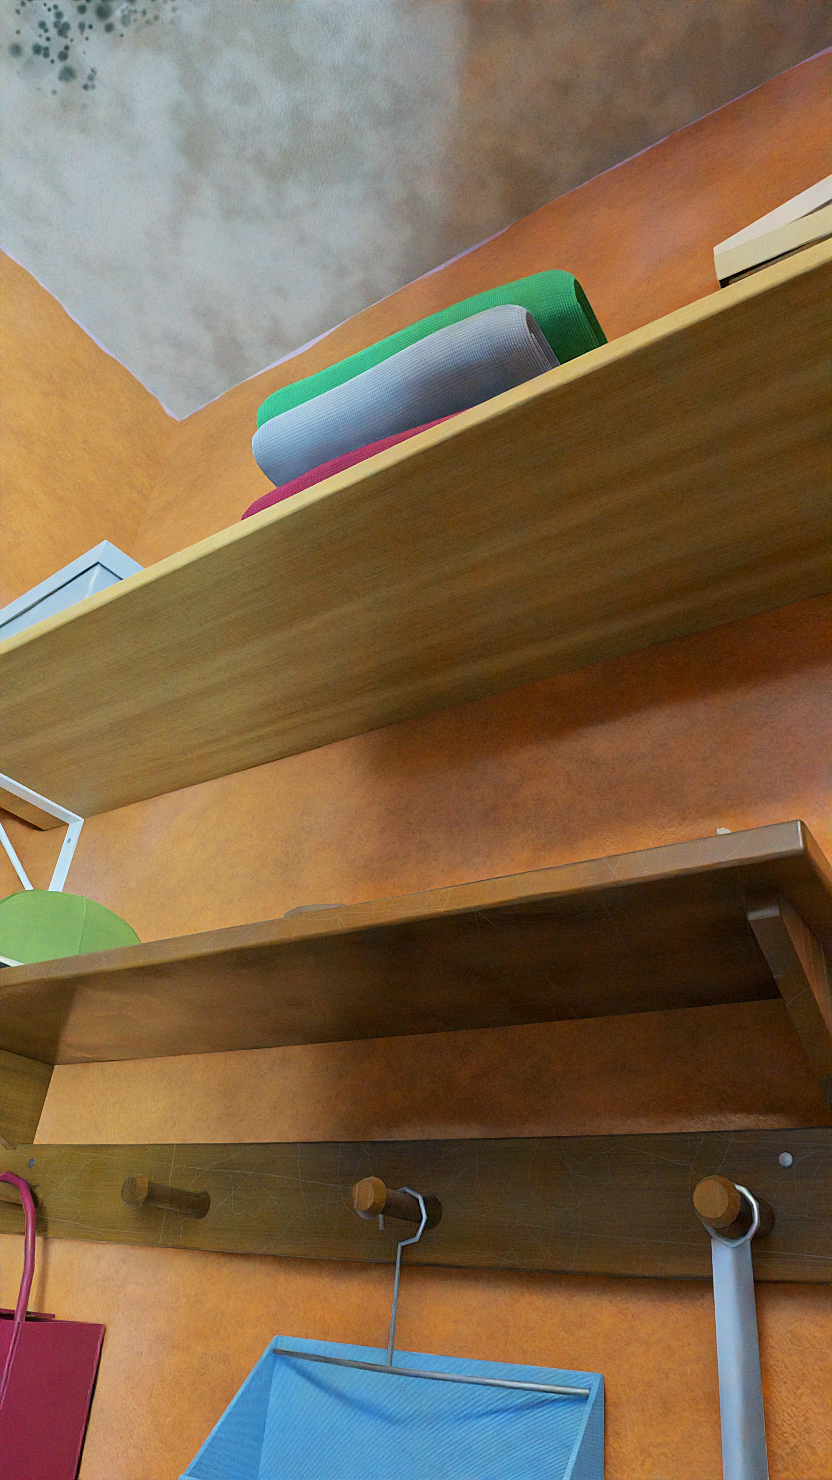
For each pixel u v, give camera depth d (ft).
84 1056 2.934
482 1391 1.784
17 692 3.037
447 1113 2.195
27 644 2.806
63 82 3.957
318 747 3.168
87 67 3.900
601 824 2.363
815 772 2.103
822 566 2.245
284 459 2.436
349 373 2.486
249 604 2.559
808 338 1.745
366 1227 2.095
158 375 5.239
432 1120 2.208
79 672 2.909
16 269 4.674
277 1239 2.210
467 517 2.218
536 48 3.711
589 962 1.801
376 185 4.244
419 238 4.443
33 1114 3.000
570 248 3.917
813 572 2.265
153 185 4.322
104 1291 2.501
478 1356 1.869
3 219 4.515
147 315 4.918
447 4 3.605
